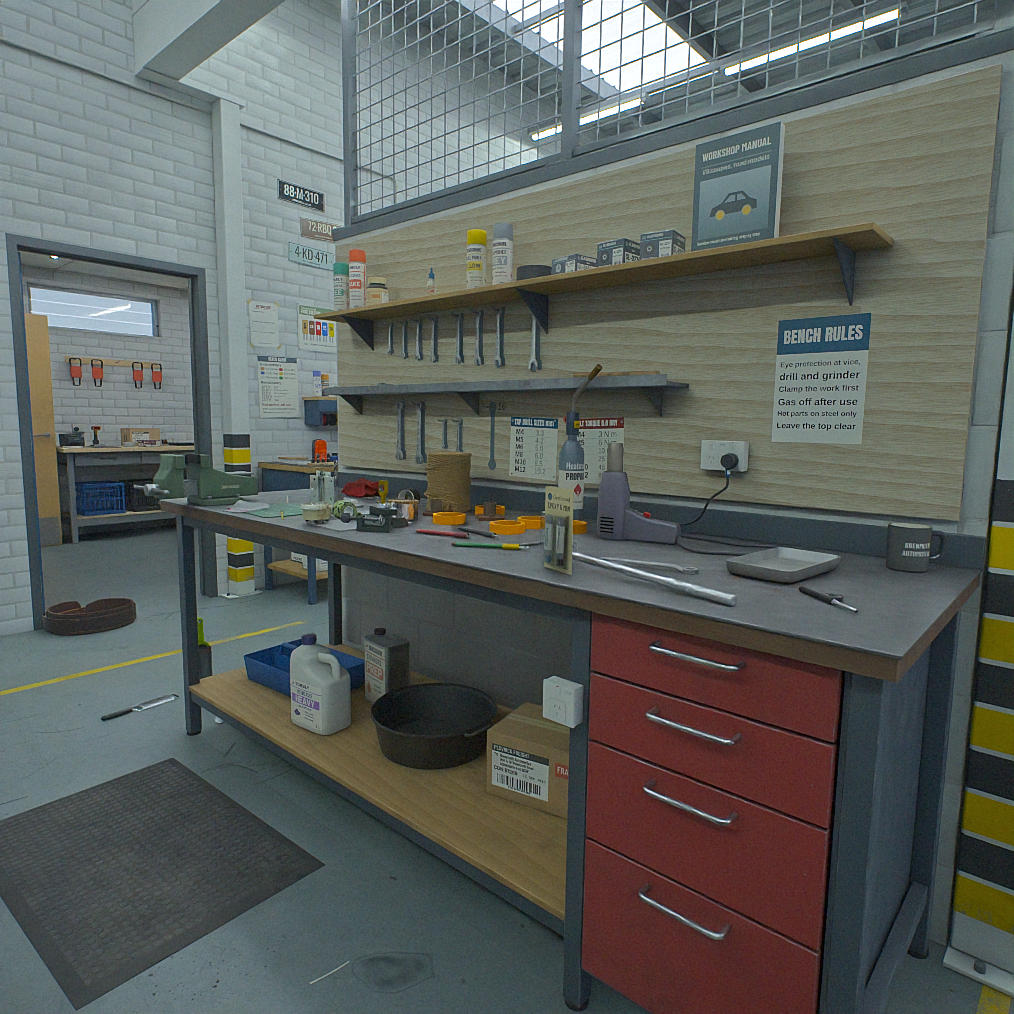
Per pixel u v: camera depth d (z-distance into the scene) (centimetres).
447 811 174.9
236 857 184.4
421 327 255.3
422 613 272.6
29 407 382.1
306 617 412.2
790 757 103.8
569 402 212.9
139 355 716.6
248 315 456.7
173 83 400.1
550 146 673.3
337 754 203.9
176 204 416.1
